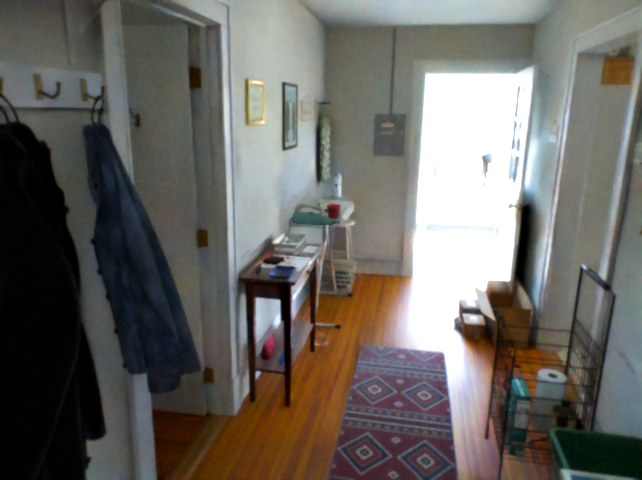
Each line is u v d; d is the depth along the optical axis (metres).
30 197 1.070
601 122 3.261
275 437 2.600
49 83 1.245
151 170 2.462
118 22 1.505
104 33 1.428
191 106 2.358
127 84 2.374
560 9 3.639
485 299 3.997
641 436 2.016
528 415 2.169
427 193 7.191
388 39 4.700
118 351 1.653
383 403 2.910
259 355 3.010
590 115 3.174
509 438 2.241
